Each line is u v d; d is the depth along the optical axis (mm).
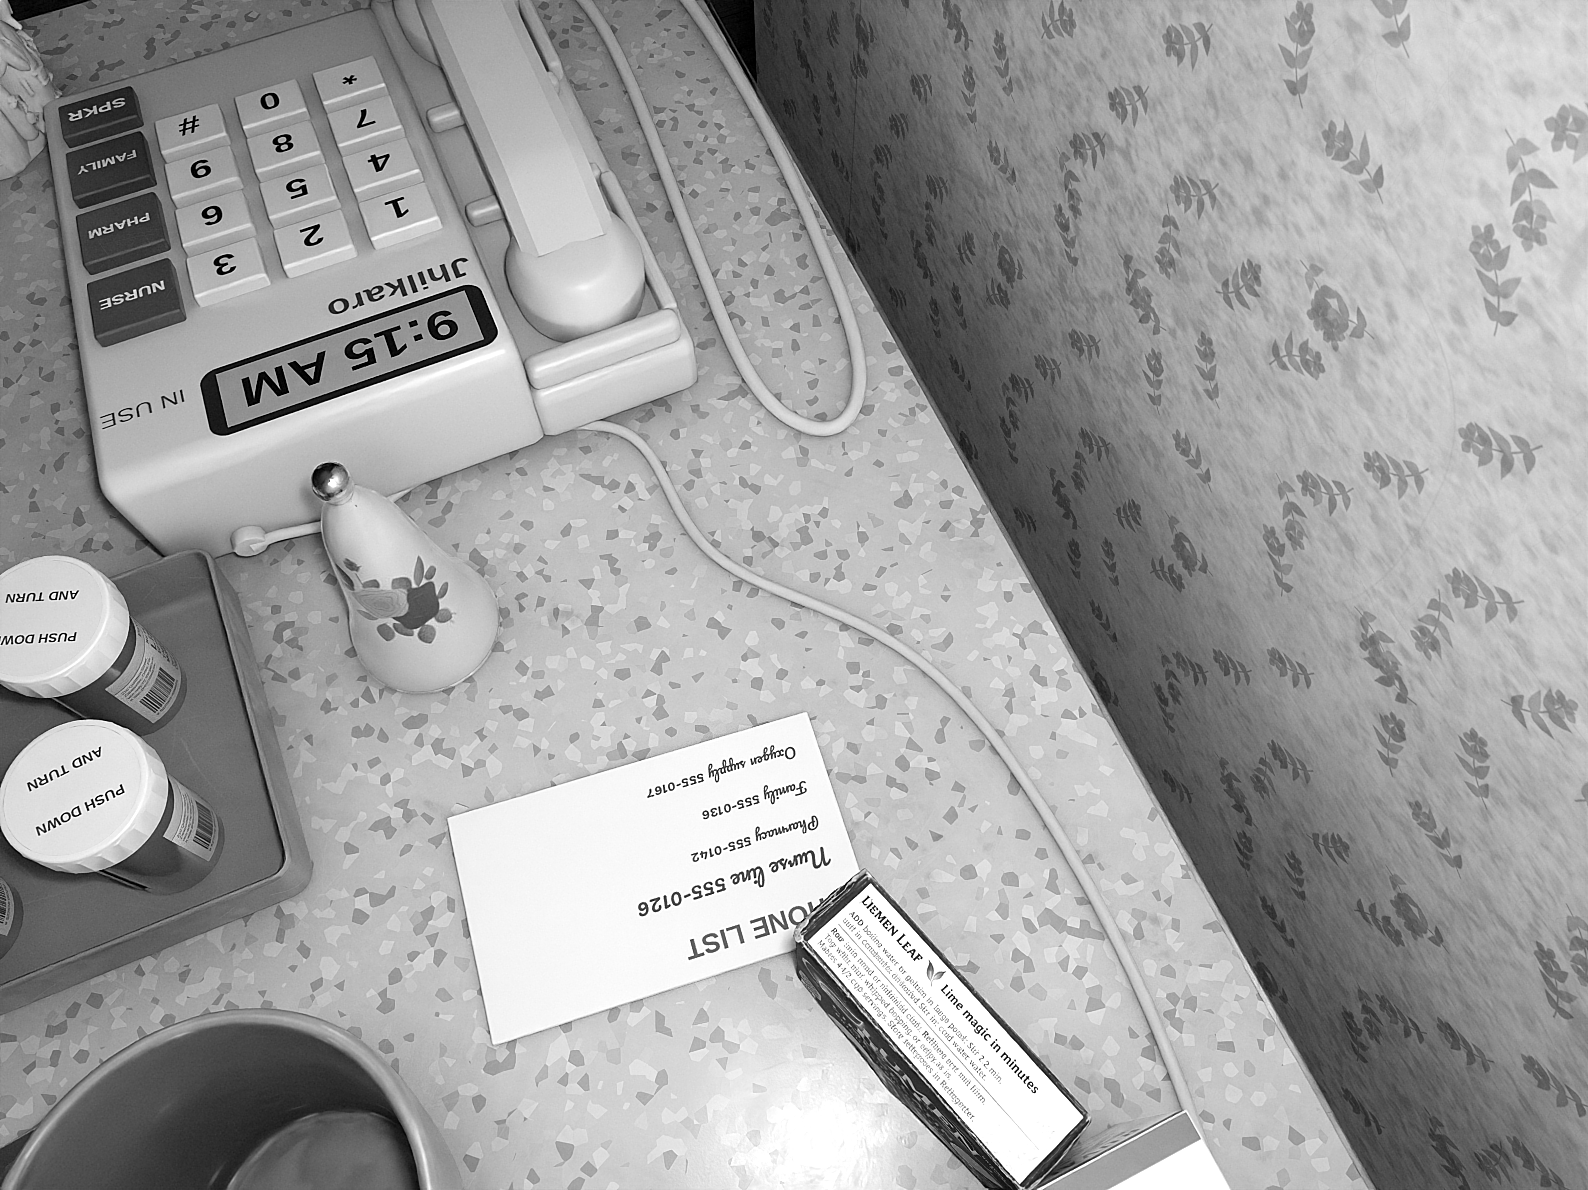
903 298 655
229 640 433
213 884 425
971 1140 332
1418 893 403
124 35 591
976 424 622
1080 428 512
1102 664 583
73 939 418
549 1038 408
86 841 362
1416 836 392
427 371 437
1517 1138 401
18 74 535
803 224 542
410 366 436
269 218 476
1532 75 253
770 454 496
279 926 423
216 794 438
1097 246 444
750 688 456
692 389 509
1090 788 440
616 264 457
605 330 464
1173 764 549
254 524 462
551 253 456
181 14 596
